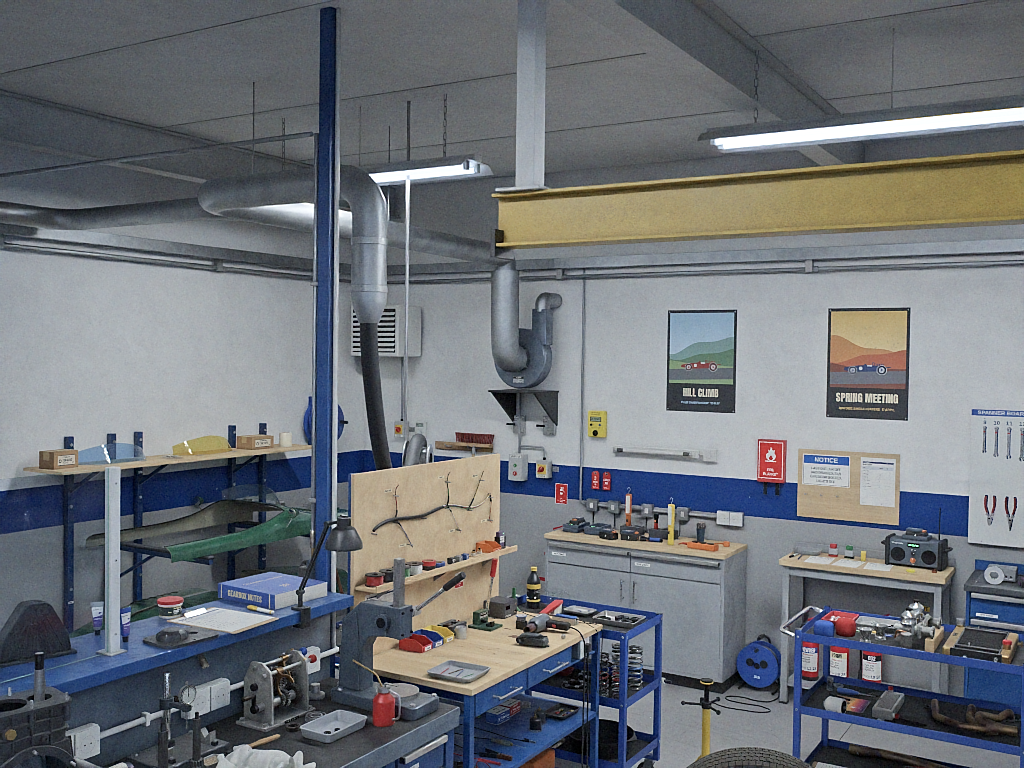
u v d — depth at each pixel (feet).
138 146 20.199
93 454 20.645
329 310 13.206
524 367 24.178
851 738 18.925
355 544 11.744
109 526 10.341
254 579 13.049
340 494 27.175
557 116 18.969
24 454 19.352
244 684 11.584
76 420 20.292
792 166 21.768
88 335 20.477
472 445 25.753
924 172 7.641
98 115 19.238
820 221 8.044
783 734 19.080
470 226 26.044
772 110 15.607
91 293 20.512
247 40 14.584
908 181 7.700
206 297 23.066
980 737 14.616
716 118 18.959
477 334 25.986
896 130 13.791
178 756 10.351
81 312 20.327
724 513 22.514
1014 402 19.630
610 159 23.046
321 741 11.006
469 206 26.051
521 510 25.392
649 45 11.774
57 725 8.337
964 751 18.368
